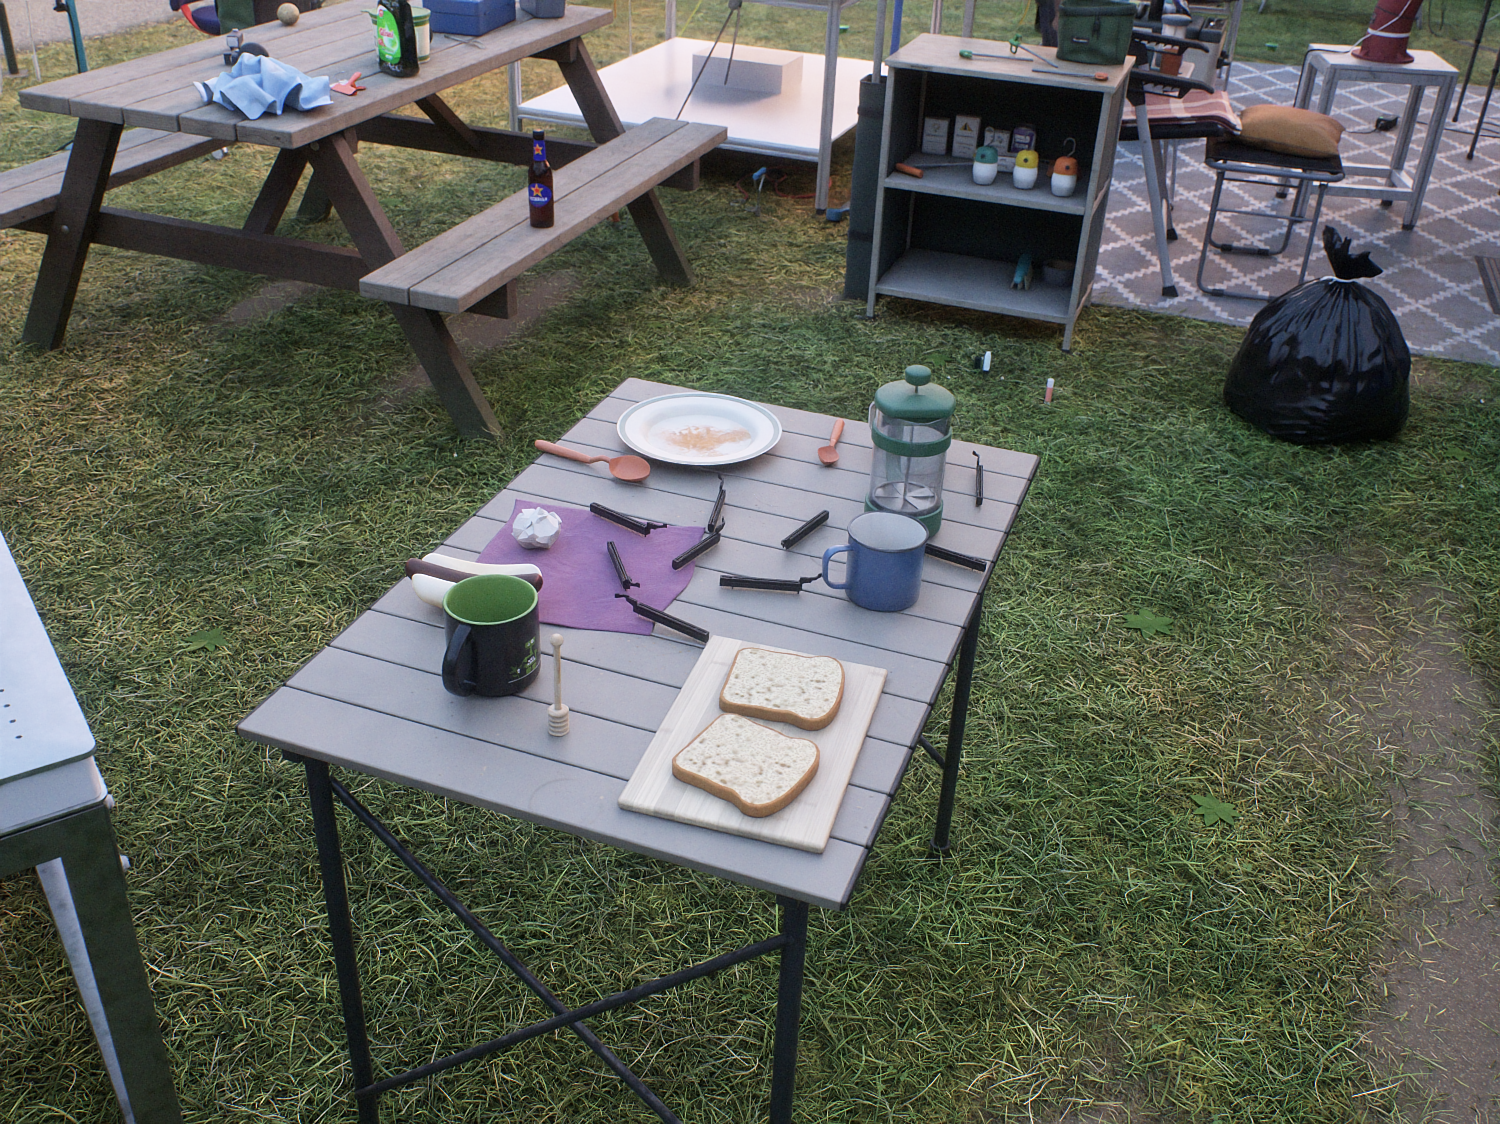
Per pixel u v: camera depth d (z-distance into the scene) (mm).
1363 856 2294
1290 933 2142
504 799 1280
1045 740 2499
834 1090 1846
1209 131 4254
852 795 1303
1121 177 5583
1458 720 2618
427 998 1963
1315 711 2626
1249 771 2445
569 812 1268
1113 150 4090
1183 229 5050
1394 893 2224
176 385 3611
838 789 1293
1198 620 2867
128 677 2571
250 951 2025
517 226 3444
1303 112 4414
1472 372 4033
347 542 2992
